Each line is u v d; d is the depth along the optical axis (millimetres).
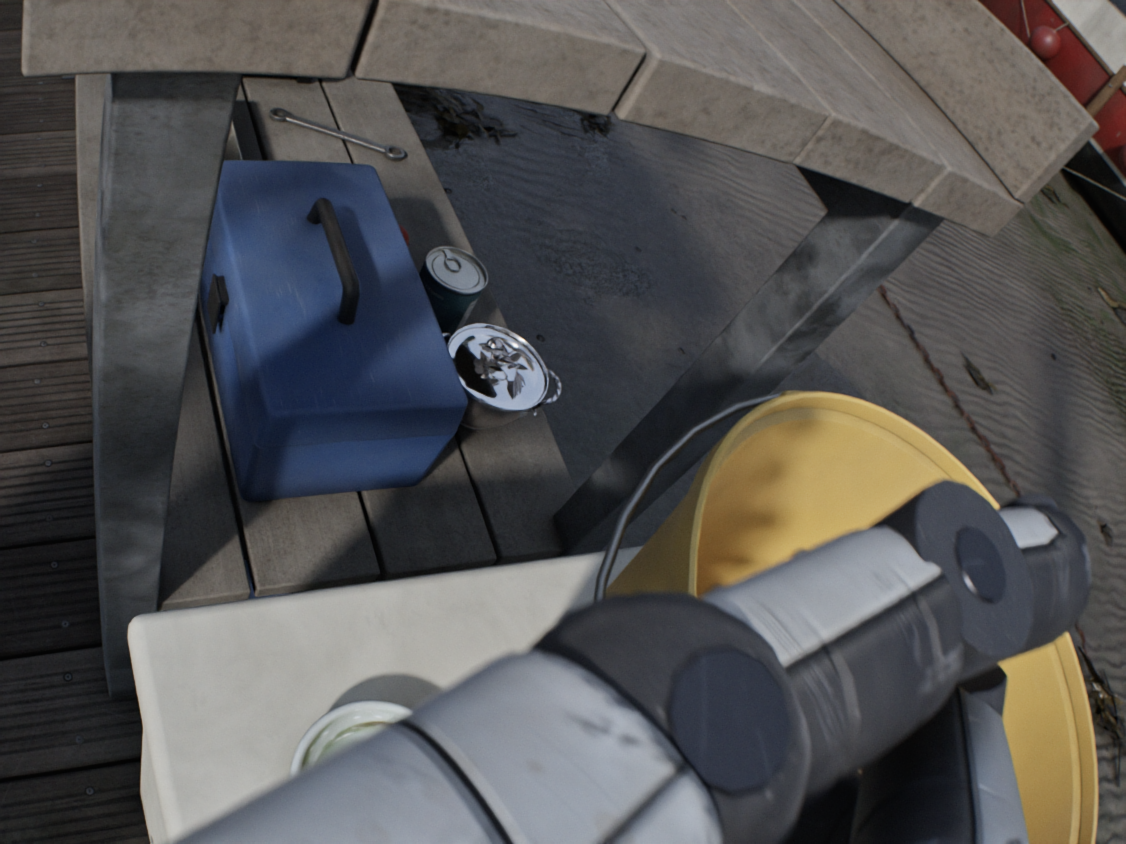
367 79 270
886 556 80
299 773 64
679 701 63
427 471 852
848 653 72
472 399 852
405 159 1130
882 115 359
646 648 67
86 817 882
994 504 339
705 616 70
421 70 271
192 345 874
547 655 70
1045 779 314
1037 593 87
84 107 1002
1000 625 80
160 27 224
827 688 69
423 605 509
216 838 56
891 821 77
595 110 306
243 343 725
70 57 223
